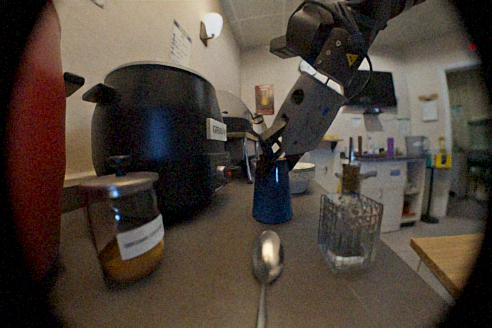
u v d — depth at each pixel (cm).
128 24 36.4
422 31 108.9
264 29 165.7
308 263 14.2
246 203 34.8
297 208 30.0
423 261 13.3
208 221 25.6
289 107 17.5
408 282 8.0
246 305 9.8
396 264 10.5
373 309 7.2
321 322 7.5
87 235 15.7
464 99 139.9
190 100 24.2
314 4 13.8
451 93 167.5
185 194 24.6
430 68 123.0
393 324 5.5
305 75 16.5
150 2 43.5
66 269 8.7
